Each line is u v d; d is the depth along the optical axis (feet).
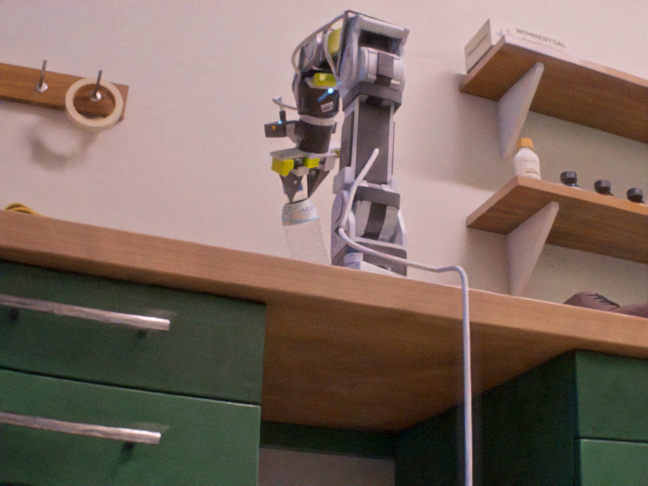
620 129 6.581
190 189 5.277
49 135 5.092
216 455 2.849
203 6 5.794
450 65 6.330
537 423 3.633
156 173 5.240
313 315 3.225
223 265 2.991
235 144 5.491
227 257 3.007
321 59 4.475
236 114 5.572
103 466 2.712
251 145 5.527
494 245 5.877
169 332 2.947
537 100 6.296
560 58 5.820
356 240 3.601
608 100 6.234
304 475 4.878
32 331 2.788
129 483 2.720
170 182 5.249
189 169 5.323
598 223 5.709
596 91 6.140
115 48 5.453
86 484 2.673
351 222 3.623
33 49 5.257
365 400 4.304
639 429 3.448
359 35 4.038
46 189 4.968
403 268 3.596
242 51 5.763
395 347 3.535
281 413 4.601
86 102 5.185
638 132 6.602
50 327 2.814
